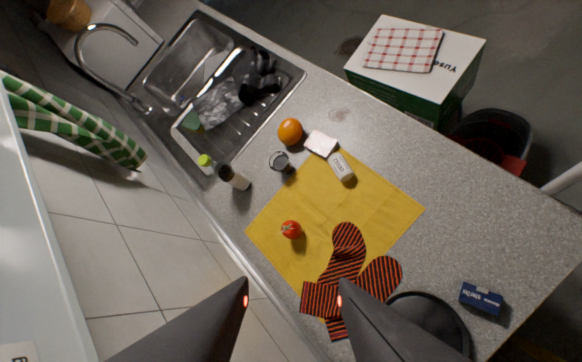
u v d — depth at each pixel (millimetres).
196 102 1095
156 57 1374
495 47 1572
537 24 1519
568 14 1472
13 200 233
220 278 663
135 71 1368
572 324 1135
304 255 788
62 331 165
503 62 1532
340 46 2005
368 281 701
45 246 196
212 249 761
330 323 708
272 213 867
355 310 108
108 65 1279
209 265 677
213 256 731
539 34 1500
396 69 951
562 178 511
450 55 898
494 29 1604
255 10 2496
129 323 384
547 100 1397
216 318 98
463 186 680
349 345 679
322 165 847
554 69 1424
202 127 1085
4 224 228
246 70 985
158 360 73
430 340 83
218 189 982
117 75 1327
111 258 462
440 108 895
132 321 390
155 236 612
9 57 852
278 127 882
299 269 782
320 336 711
